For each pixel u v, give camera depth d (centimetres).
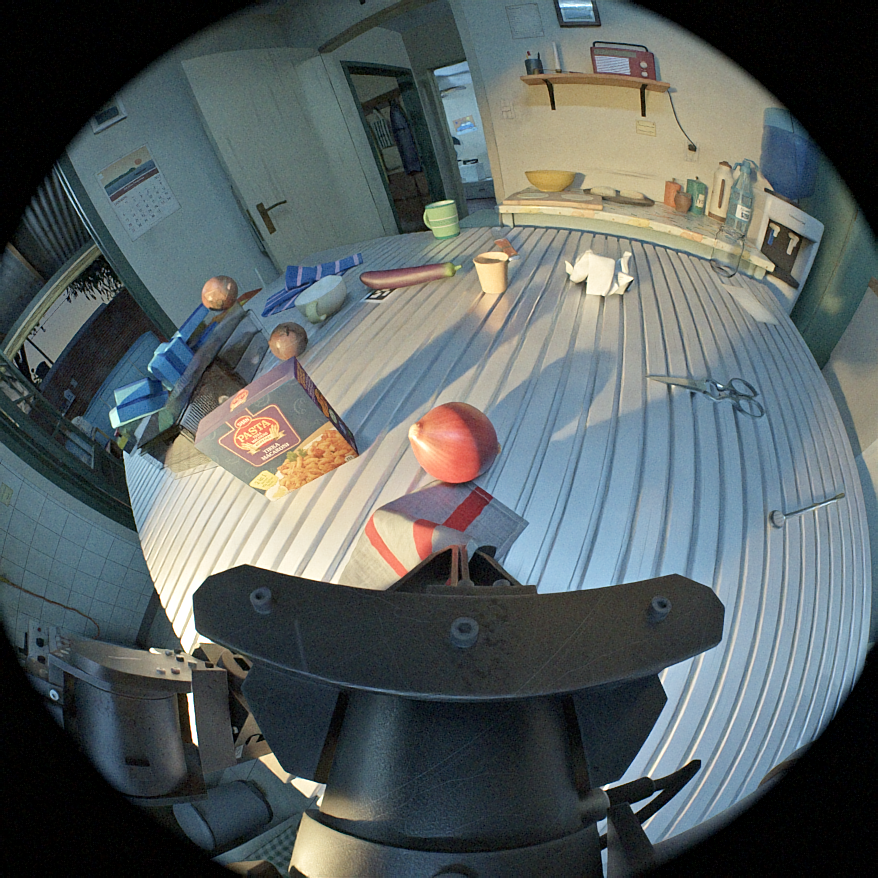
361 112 112.1
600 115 56.4
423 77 118.6
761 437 20.2
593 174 84.7
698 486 20.9
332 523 27.5
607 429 26.5
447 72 186.2
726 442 21.6
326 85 67.0
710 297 36.5
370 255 76.0
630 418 26.5
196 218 75.9
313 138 86.0
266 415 22.3
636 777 8.0
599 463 24.8
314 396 24.5
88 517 61.3
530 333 37.2
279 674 5.0
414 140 188.7
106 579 67.0
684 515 19.6
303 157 89.0
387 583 22.6
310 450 27.7
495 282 43.2
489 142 90.6
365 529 24.7
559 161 86.7
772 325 28.3
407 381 36.8
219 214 85.3
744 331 29.2
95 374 345.1
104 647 5.6
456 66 166.3
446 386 34.7
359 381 39.2
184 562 28.4
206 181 68.6
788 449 17.9
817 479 14.2
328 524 28.4
